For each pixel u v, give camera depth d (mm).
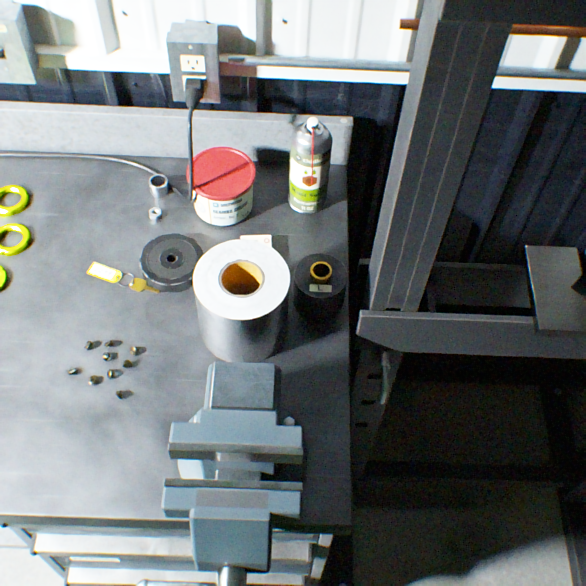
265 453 857
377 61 1156
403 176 875
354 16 1119
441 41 713
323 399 1096
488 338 1166
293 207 1279
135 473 1027
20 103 1255
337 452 1053
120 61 1178
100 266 1203
